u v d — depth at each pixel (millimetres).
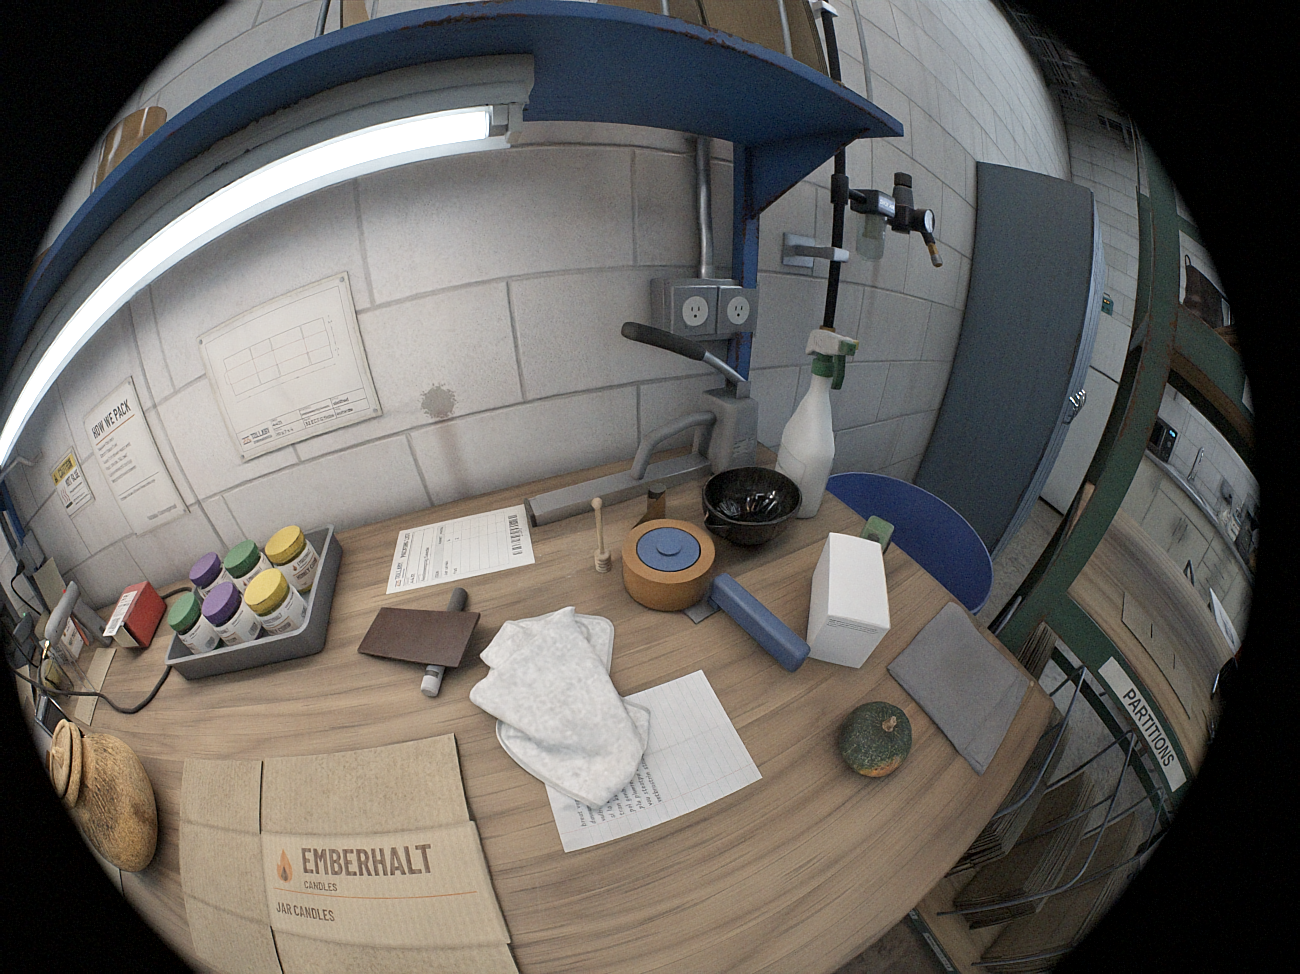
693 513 566
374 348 452
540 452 657
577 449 682
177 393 309
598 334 578
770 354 723
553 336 553
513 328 522
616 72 205
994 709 244
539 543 523
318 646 352
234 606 313
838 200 457
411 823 216
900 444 1140
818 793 238
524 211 428
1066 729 390
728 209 519
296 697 301
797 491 484
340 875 155
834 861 184
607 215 471
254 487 458
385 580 463
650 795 256
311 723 280
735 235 517
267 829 162
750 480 544
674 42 149
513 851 213
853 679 325
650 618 414
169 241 110
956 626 340
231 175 103
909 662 318
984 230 681
